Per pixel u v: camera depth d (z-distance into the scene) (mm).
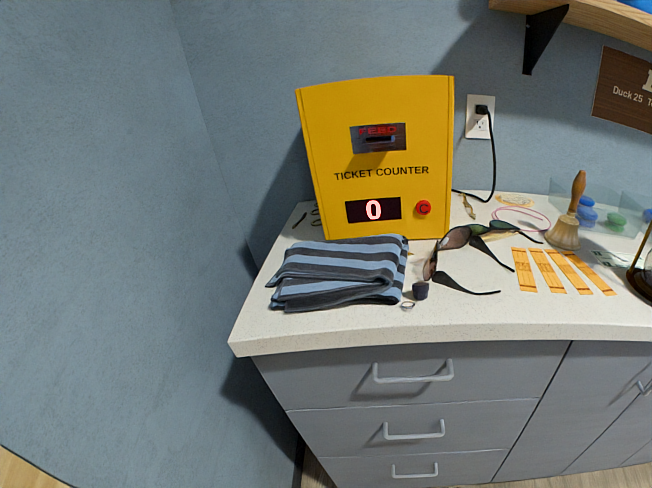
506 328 426
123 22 172
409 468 949
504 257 512
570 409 681
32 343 225
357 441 783
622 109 462
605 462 1021
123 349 400
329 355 511
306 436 756
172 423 528
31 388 226
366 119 361
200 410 627
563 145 590
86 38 137
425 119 363
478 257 513
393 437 682
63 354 278
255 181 673
